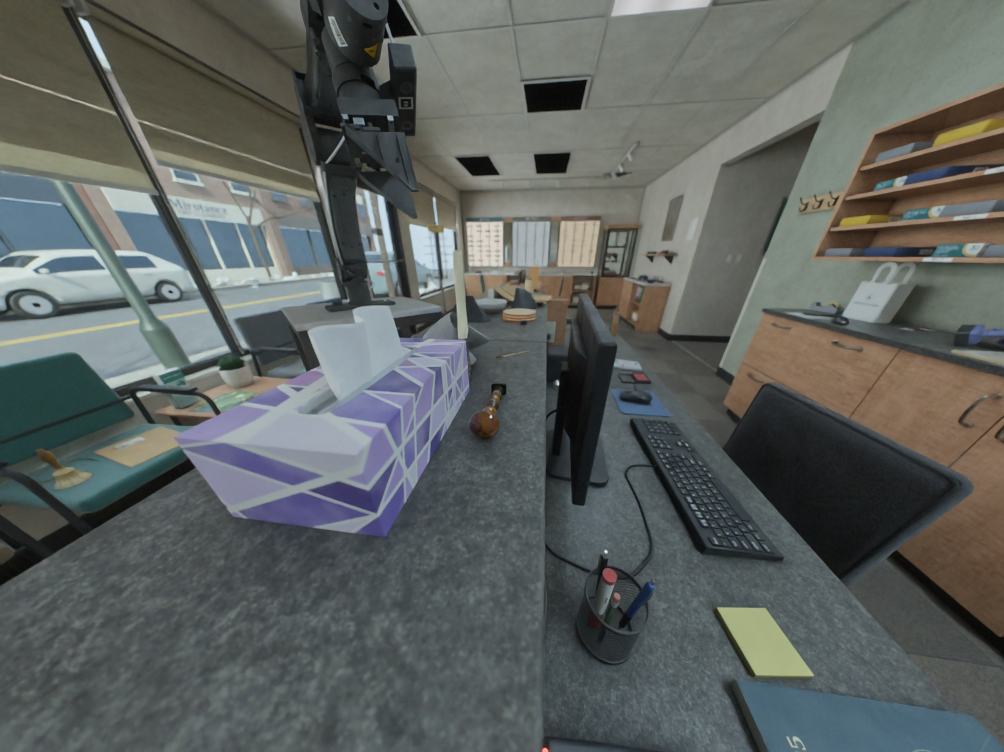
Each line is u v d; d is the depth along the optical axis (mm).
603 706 330
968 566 969
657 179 5190
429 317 821
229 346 1937
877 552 552
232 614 143
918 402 1124
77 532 1277
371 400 202
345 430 168
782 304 2286
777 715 312
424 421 234
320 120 519
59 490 976
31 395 1076
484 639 134
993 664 898
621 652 372
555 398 1037
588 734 311
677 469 661
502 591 153
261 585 156
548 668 360
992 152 1230
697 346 4022
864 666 362
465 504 207
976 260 1080
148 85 1436
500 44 1904
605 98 2558
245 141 1900
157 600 149
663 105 2666
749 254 3638
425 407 234
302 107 492
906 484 517
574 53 1987
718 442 1961
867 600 1064
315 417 181
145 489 1492
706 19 1698
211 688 119
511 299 1031
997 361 940
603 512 578
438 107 2720
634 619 384
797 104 2268
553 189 6054
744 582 455
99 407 1233
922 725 306
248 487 176
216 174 1742
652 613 416
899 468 528
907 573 1155
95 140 1280
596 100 2592
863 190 1562
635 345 4062
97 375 1240
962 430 1003
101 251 2560
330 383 207
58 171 1190
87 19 1241
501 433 289
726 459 729
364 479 156
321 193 2556
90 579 159
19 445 1042
